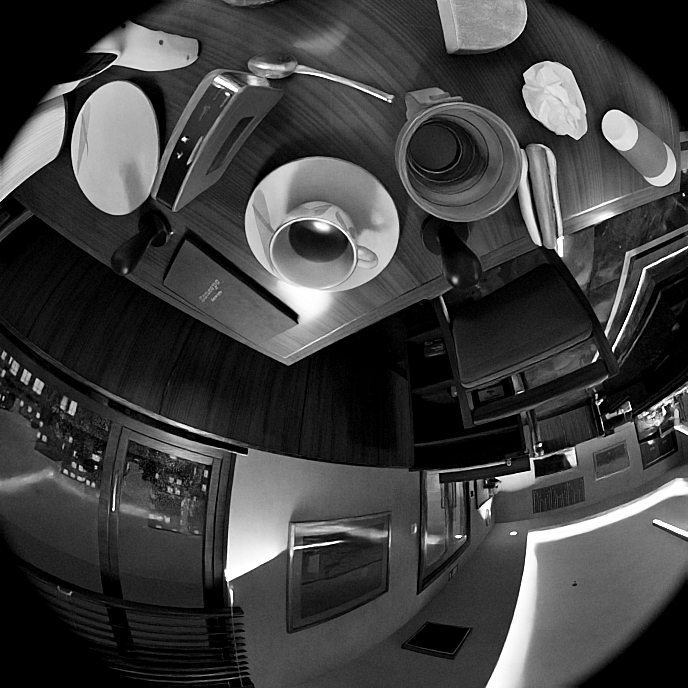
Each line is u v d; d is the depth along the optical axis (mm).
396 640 695
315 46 62
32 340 198
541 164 106
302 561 734
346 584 813
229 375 854
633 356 1225
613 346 1559
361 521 1093
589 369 310
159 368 625
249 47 51
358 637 637
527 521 3084
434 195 147
